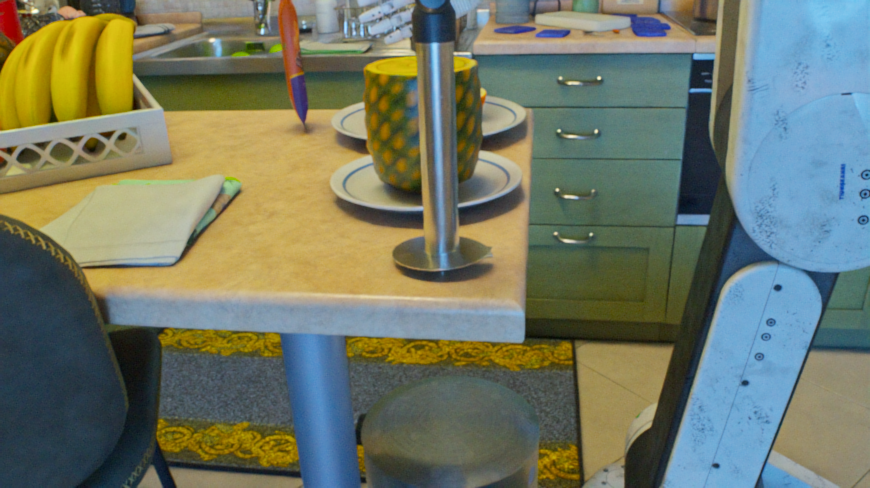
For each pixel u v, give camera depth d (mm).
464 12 959
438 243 573
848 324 1949
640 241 1937
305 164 855
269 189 775
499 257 593
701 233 1903
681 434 680
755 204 541
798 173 523
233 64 1869
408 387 1248
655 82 1759
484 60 1797
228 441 1765
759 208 541
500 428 1128
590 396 1894
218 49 2345
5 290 485
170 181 773
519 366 2027
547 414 1817
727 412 657
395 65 696
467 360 2066
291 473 1647
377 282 559
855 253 536
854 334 2023
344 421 917
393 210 660
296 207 720
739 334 623
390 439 1116
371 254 608
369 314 538
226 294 554
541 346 2111
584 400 1879
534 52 1750
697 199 1866
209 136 998
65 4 2391
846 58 483
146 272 591
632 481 777
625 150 1840
